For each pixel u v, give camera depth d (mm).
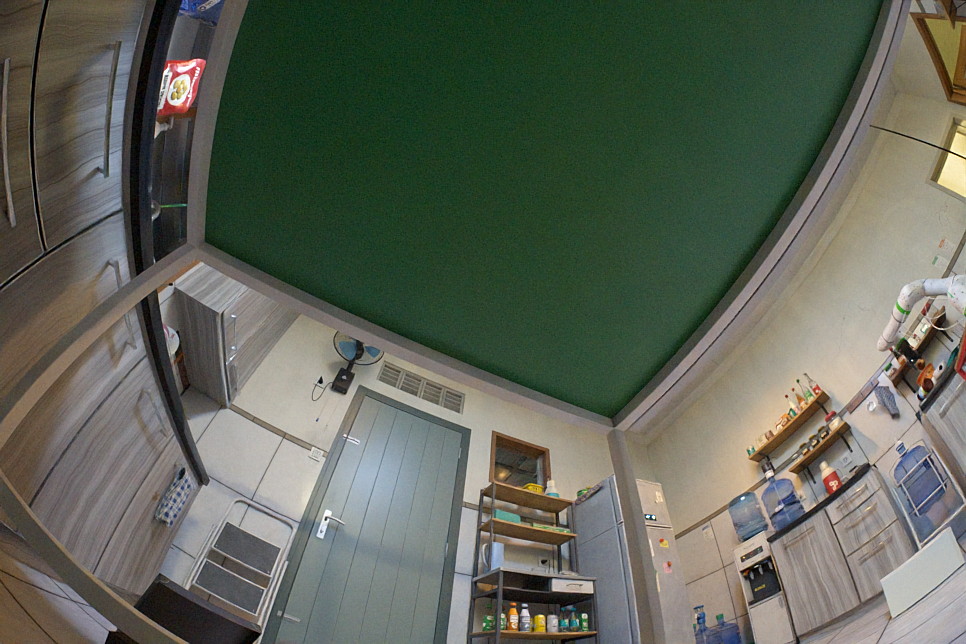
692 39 372
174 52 684
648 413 757
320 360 2593
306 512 1655
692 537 2461
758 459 2202
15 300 192
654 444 3592
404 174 530
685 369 672
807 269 2397
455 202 552
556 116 468
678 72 406
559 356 710
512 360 722
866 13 223
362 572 1536
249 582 1095
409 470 2241
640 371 722
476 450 2663
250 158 512
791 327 2438
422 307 665
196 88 544
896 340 1176
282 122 479
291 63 424
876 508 881
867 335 1627
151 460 734
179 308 1428
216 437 1666
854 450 1426
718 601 1804
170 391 790
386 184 540
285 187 544
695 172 489
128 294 404
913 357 1037
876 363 1481
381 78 446
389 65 435
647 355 697
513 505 2389
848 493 1115
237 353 1789
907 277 1325
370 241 596
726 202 509
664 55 395
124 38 229
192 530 1176
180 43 683
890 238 1525
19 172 143
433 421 2686
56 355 243
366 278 638
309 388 2345
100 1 135
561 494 2661
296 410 2152
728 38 357
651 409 749
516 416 3180
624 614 1413
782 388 2317
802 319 2338
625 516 602
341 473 1974
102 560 403
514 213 557
